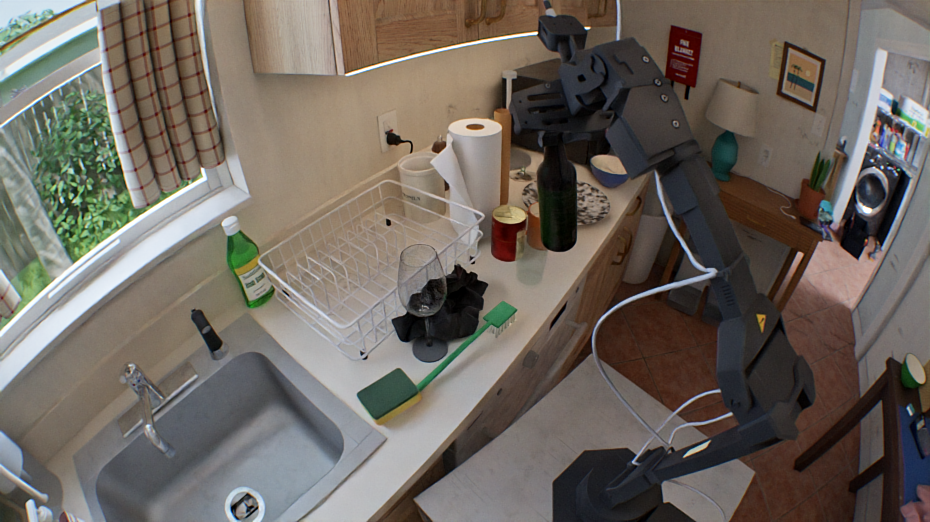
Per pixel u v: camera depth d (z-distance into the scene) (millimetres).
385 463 570
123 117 513
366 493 527
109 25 384
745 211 1469
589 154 1290
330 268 919
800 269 1362
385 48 567
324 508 501
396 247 919
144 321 666
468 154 882
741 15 1208
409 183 1015
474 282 862
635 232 1822
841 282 2011
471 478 612
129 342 624
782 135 1385
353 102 951
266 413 823
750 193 1488
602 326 1944
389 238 1040
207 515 600
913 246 1027
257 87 717
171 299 717
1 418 315
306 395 665
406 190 1037
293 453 756
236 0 573
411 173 989
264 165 816
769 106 1364
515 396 941
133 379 540
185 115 643
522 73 1317
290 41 562
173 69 561
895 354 1007
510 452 648
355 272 938
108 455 488
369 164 1089
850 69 903
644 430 652
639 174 283
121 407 592
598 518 479
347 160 1018
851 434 1096
